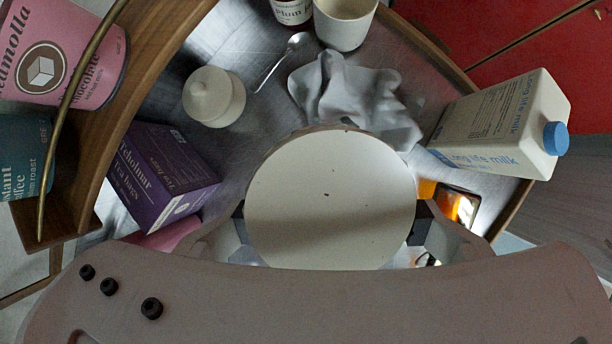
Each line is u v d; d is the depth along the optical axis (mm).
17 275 121
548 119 117
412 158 306
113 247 60
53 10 54
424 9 822
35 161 91
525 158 128
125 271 51
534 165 125
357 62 305
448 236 75
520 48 562
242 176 327
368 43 301
